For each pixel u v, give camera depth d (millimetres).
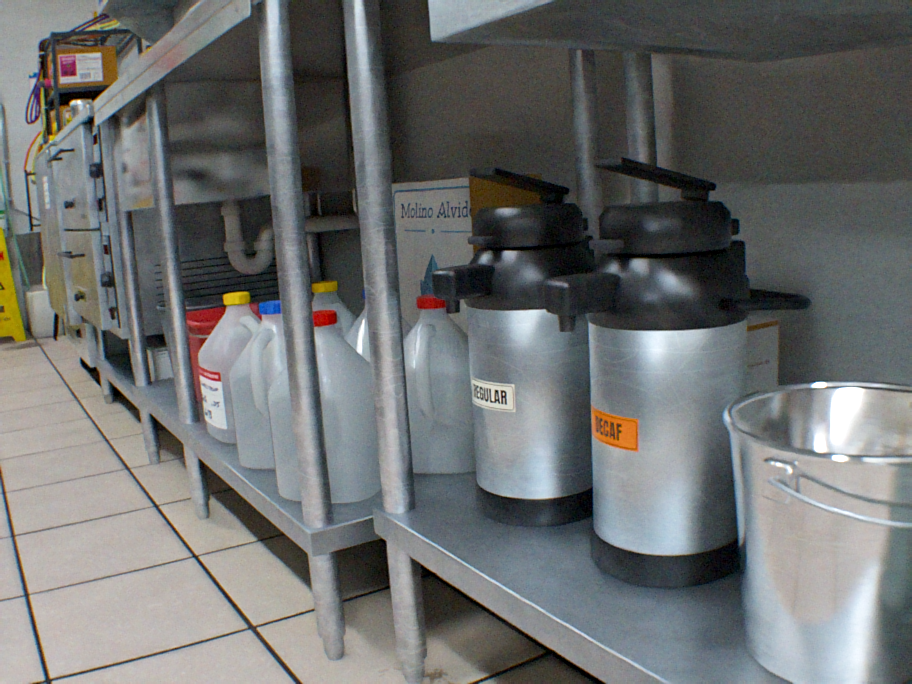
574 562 821
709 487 731
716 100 1075
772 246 1038
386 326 946
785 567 556
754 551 586
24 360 3673
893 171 870
